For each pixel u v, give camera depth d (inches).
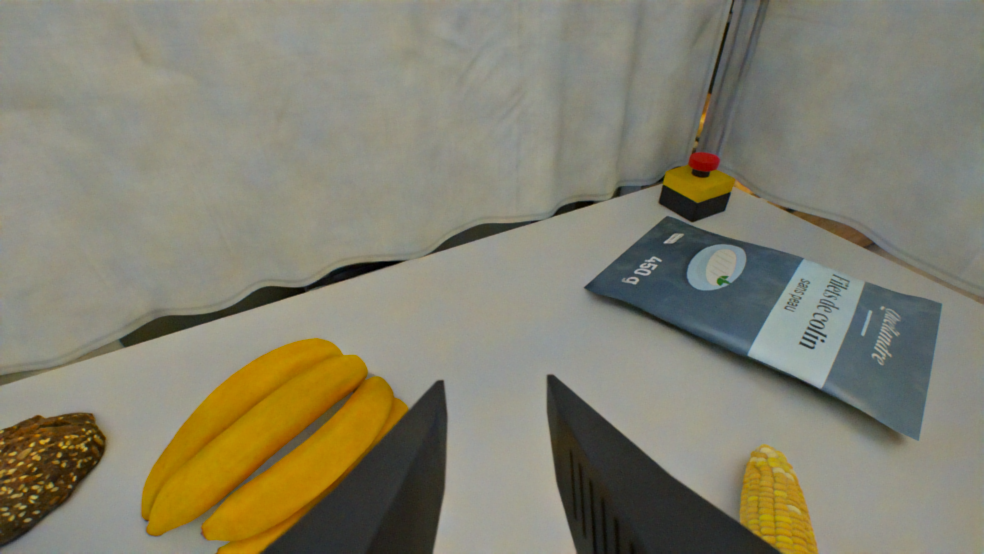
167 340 19.43
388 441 3.00
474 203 25.21
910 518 13.04
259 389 13.17
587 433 2.98
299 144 19.04
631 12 21.97
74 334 18.35
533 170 24.46
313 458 11.96
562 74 22.15
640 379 17.18
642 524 2.18
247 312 20.72
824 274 19.50
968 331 18.70
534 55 20.96
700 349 18.29
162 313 20.57
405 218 22.14
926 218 21.23
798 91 24.30
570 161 26.11
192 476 11.42
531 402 16.49
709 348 18.32
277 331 19.70
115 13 14.36
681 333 19.01
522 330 19.38
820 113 23.67
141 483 14.44
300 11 16.47
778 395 16.46
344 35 17.11
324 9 16.55
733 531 2.11
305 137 19.04
